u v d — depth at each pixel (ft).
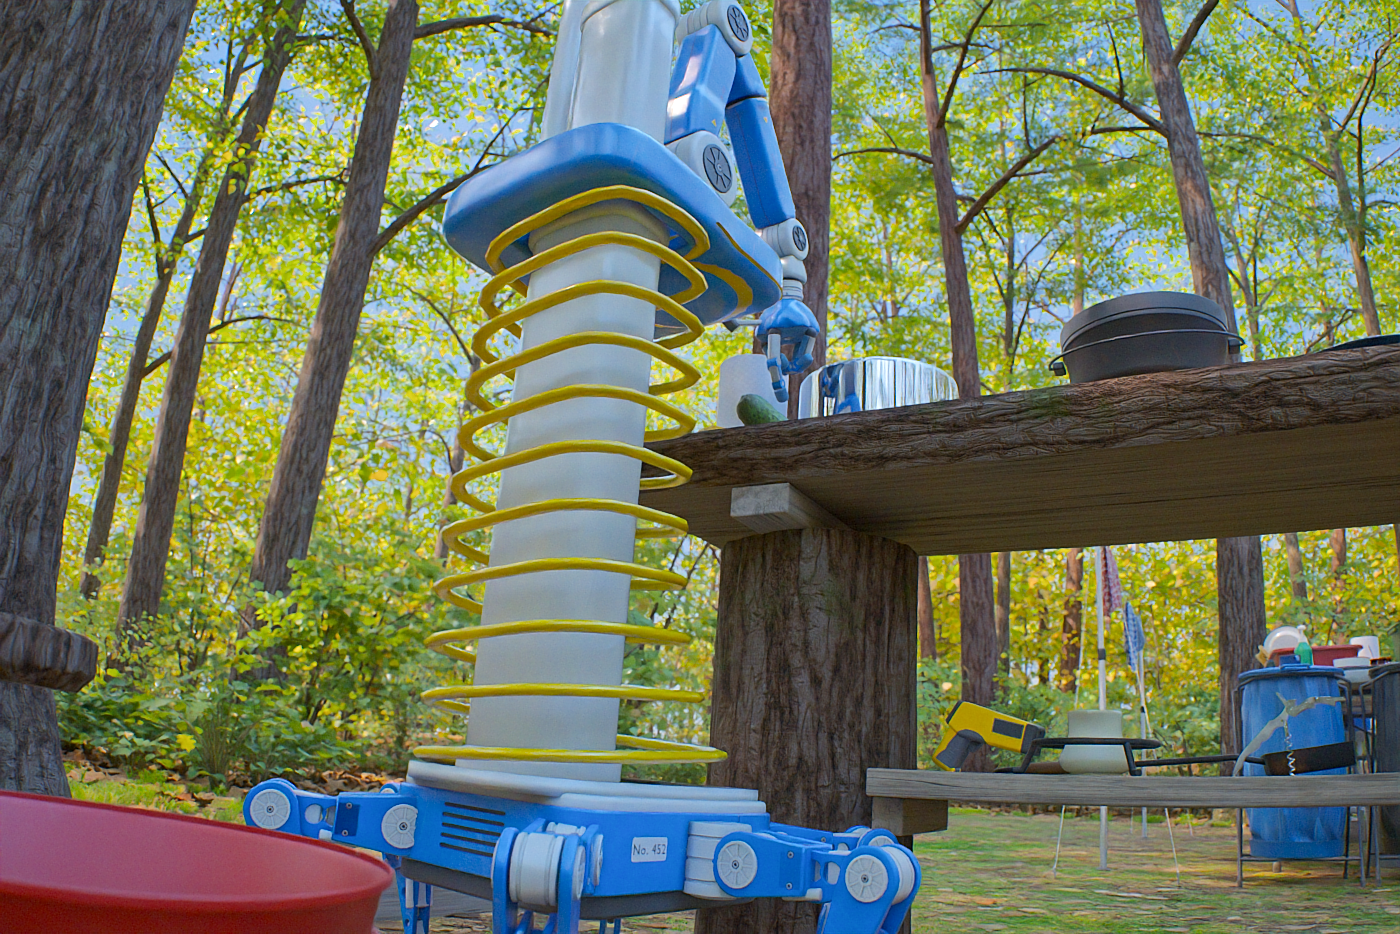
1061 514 4.356
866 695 4.145
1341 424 3.045
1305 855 8.563
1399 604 88.621
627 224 3.483
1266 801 3.005
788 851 2.702
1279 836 8.838
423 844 2.959
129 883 1.542
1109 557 11.974
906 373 4.722
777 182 4.829
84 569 45.901
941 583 109.344
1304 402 3.081
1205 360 3.589
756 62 70.627
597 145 3.297
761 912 3.905
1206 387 3.253
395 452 98.357
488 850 2.774
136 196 90.152
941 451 3.800
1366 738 9.028
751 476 4.260
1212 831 21.277
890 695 4.234
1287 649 11.377
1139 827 23.742
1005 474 3.871
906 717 4.292
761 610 4.398
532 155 3.461
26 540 5.938
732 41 4.563
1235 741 9.780
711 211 3.639
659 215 3.529
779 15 22.848
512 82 101.114
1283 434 3.184
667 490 4.503
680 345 3.691
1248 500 3.932
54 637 2.003
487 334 3.503
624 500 3.245
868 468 3.981
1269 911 6.855
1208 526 4.356
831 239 73.815
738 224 3.858
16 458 5.823
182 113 49.784
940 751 4.148
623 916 2.686
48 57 6.227
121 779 10.493
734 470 4.286
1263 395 3.150
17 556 5.814
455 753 2.848
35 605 5.928
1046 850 14.503
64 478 6.287
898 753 4.216
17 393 5.834
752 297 4.102
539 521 3.182
